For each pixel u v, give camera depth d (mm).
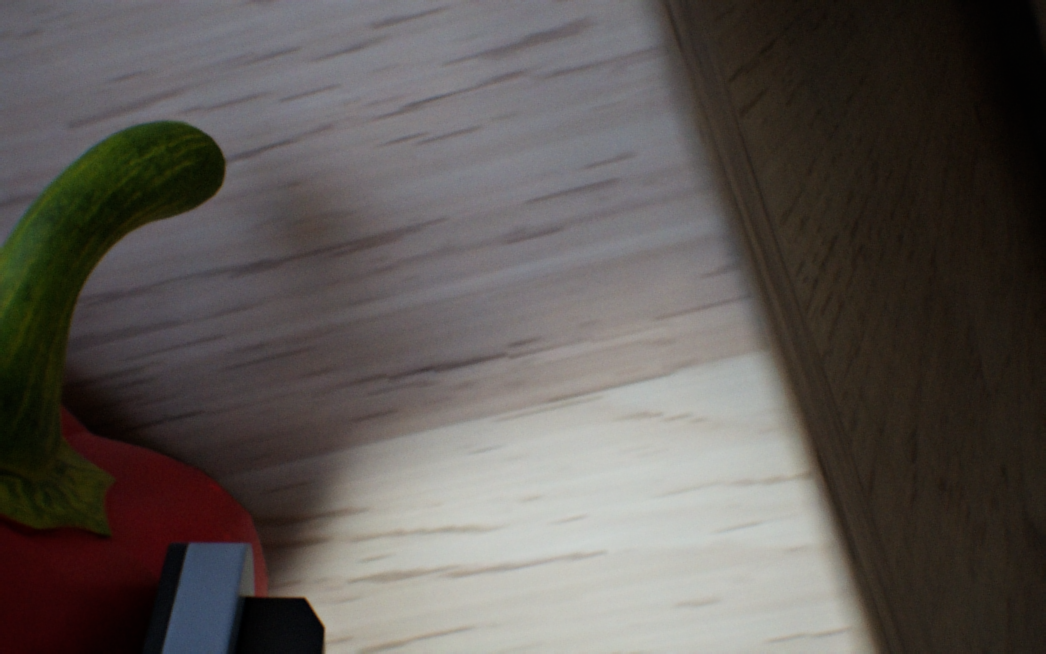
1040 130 952
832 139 387
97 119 239
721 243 230
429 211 235
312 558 247
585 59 228
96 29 237
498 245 234
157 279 242
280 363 242
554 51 228
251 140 236
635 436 236
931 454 392
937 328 451
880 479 335
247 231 239
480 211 234
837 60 423
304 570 247
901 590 325
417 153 233
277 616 204
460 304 236
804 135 359
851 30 456
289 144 236
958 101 646
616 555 240
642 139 228
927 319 440
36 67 239
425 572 245
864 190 407
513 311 236
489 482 241
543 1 227
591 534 240
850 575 237
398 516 244
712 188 229
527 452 239
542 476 239
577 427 237
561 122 230
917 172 496
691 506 237
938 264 484
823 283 336
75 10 236
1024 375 599
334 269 238
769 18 359
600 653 243
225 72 235
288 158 236
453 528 243
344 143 234
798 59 376
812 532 235
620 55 227
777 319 235
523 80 229
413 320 238
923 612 337
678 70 227
